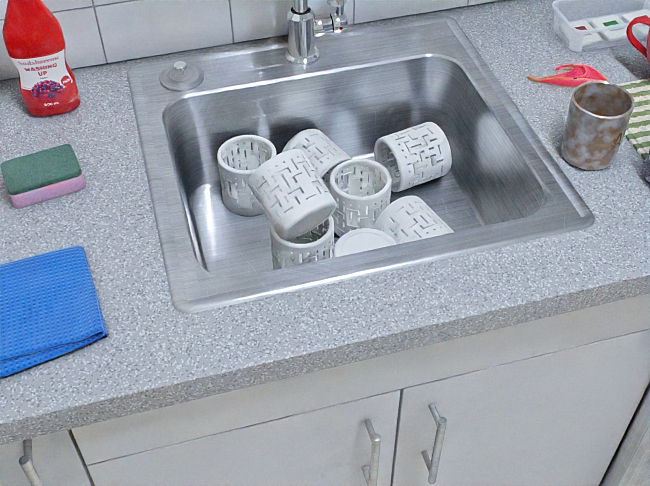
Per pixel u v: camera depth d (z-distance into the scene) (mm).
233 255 1258
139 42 1291
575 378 1221
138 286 994
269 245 1271
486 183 1271
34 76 1166
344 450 1187
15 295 971
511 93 1247
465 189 1348
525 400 1227
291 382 1030
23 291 975
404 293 984
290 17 1249
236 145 1312
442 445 1165
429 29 1362
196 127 1287
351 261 1016
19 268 997
